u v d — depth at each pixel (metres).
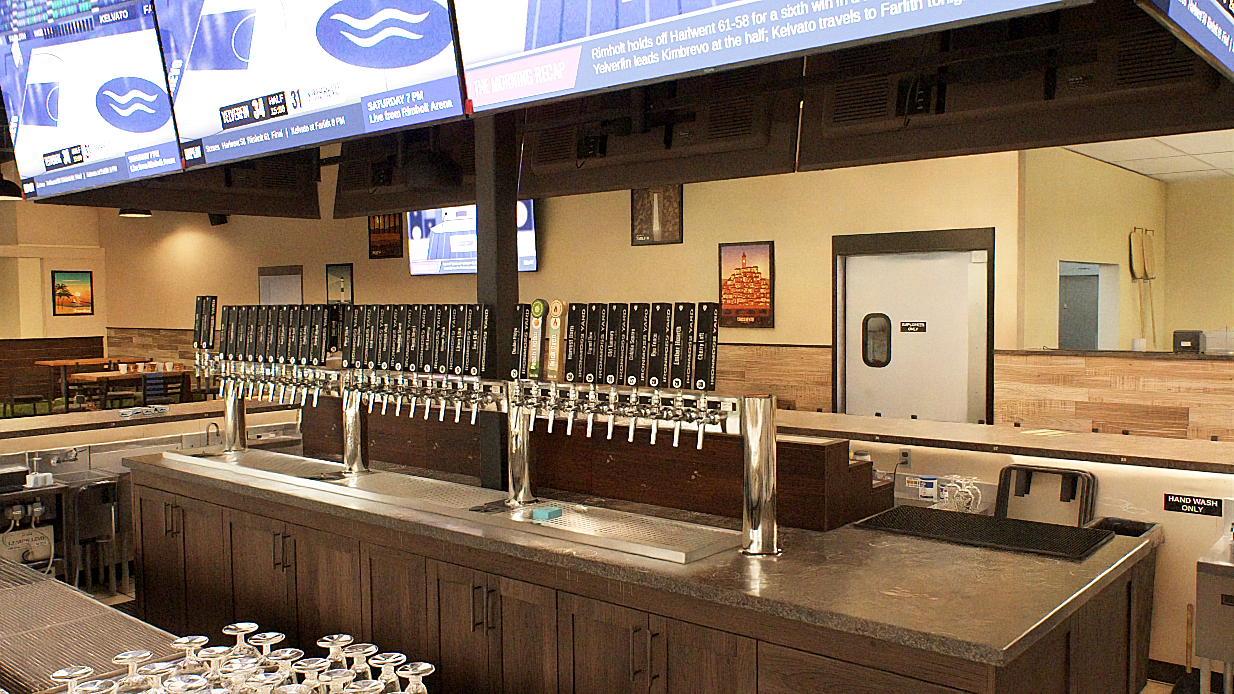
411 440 4.924
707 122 4.502
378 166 6.028
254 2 3.435
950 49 3.795
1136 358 6.302
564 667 3.279
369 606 3.966
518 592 3.405
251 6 3.451
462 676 3.629
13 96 4.895
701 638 2.912
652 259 8.790
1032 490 5.112
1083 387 6.514
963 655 2.374
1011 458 5.173
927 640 2.431
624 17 2.456
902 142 3.927
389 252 11.175
